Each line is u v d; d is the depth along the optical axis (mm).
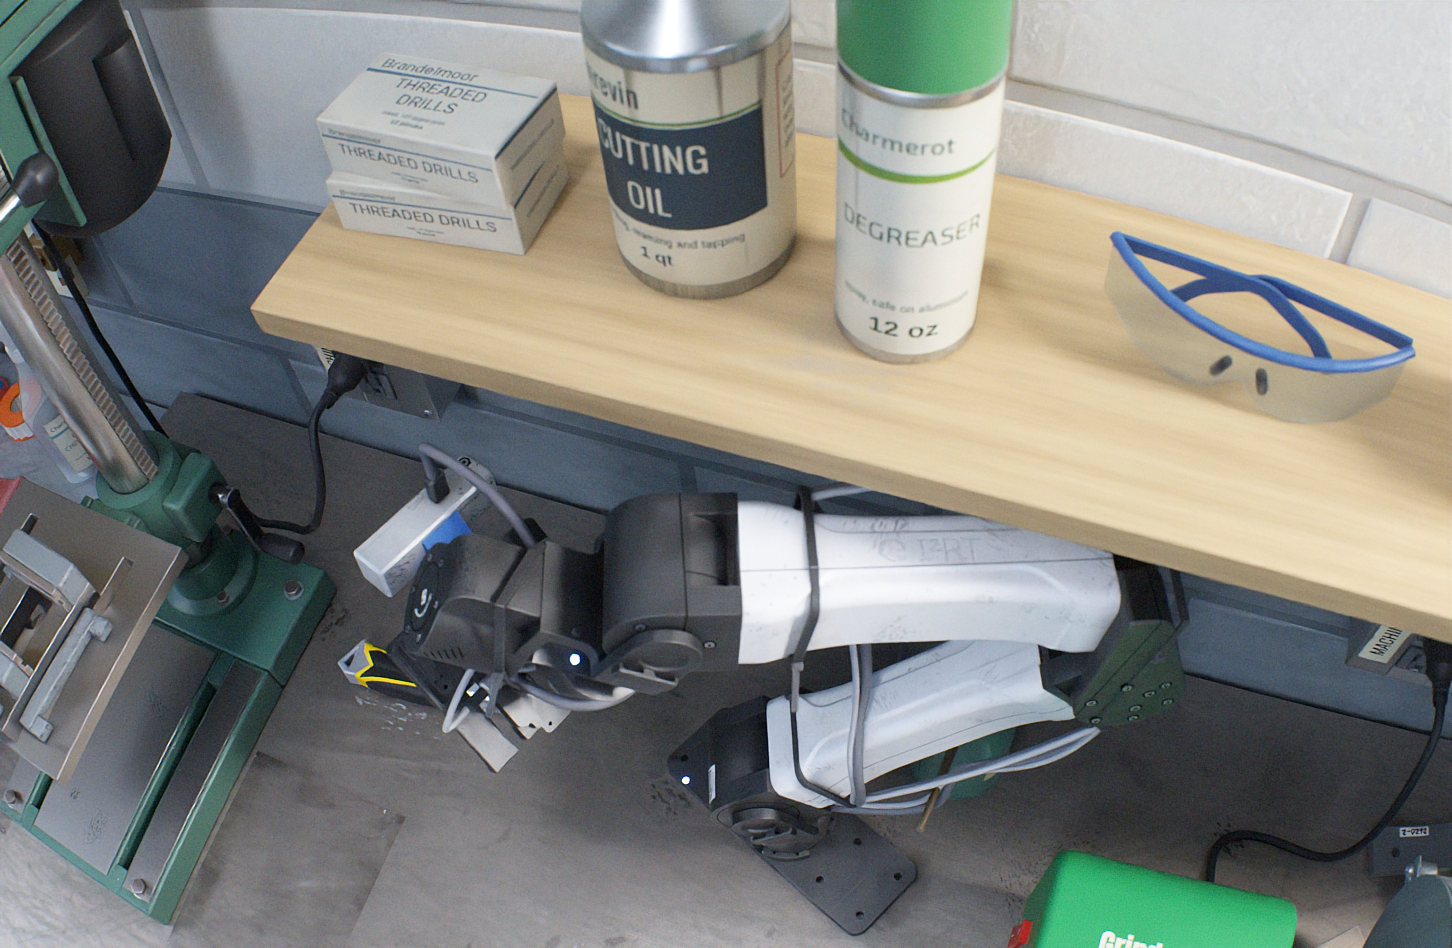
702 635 544
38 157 531
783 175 520
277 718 932
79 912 825
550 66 650
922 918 819
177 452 878
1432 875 611
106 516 801
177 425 1122
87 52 600
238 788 896
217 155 820
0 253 588
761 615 535
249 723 904
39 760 686
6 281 635
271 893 843
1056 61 536
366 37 674
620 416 537
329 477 1073
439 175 548
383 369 876
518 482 1065
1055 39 526
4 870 841
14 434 1184
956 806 867
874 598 544
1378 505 472
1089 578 549
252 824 877
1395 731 867
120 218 704
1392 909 659
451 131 534
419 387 879
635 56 445
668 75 449
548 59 646
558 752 909
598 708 614
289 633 940
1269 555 462
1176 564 480
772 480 921
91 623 738
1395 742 861
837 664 941
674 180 495
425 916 834
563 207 601
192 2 689
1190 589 843
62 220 663
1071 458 495
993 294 551
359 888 847
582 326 552
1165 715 896
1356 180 518
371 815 882
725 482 945
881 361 530
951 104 409
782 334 542
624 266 573
